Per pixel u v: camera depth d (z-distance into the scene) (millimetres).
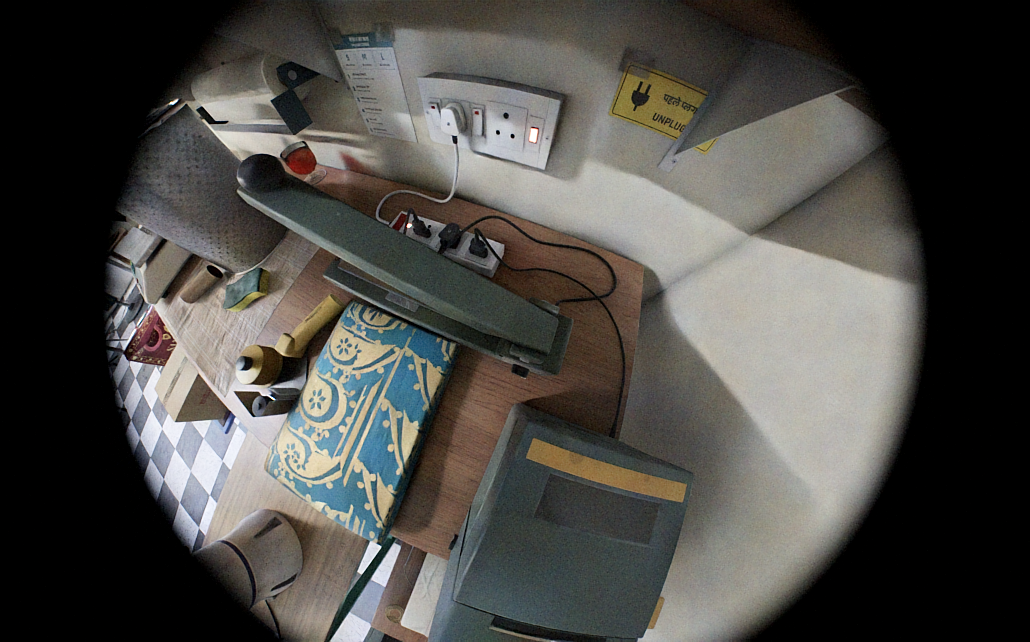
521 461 150
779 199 215
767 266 244
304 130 418
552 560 118
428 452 268
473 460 270
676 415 331
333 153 480
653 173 286
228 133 489
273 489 302
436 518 232
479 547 120
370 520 194
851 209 130
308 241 388
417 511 232
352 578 270
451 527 229
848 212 134
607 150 286
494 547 121
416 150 406
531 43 191
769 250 245
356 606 508
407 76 262
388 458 234
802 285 185
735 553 133
